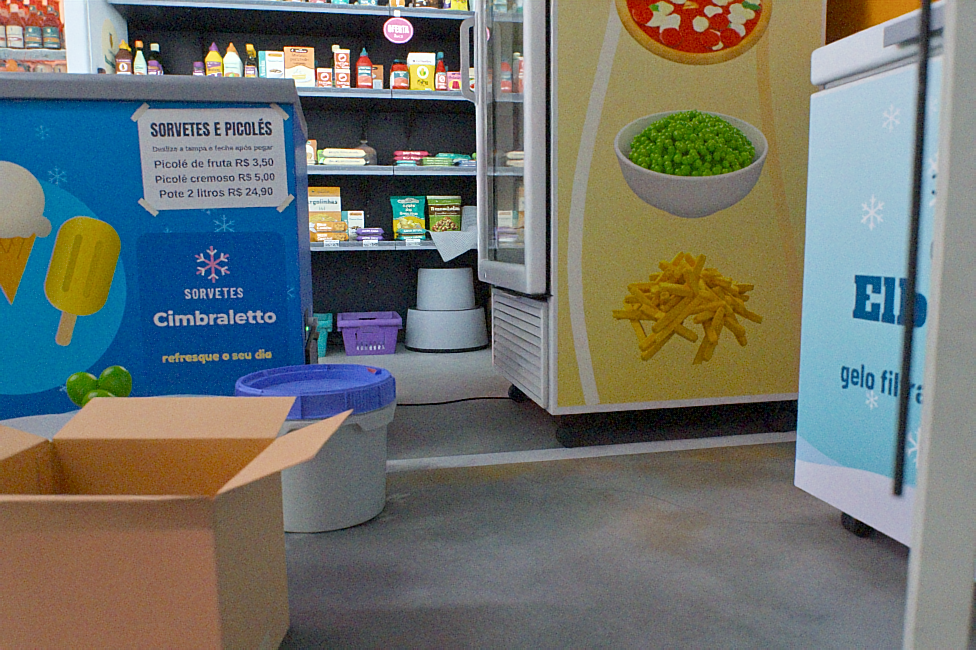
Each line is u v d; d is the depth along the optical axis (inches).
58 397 60.09
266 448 35.80
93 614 29.71
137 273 60.23
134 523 29.19
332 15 125.92
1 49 108.13
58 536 29.29
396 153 136.06
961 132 18.53
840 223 46.64
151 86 58.29
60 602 29.66
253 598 33.43
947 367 19.30
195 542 29.27
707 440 74.77
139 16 124.17
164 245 60.41
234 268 61.81
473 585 43.87
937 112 38.56
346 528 52.79
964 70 18.33
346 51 124.54
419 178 142.12
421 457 70.03
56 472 38.09
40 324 59.12
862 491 45.45
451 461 68.61
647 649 36.73
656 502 57.40
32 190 57.78
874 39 42.72
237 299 62.18
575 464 67.38
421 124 144.89
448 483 62.45
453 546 49.53
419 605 41.49
